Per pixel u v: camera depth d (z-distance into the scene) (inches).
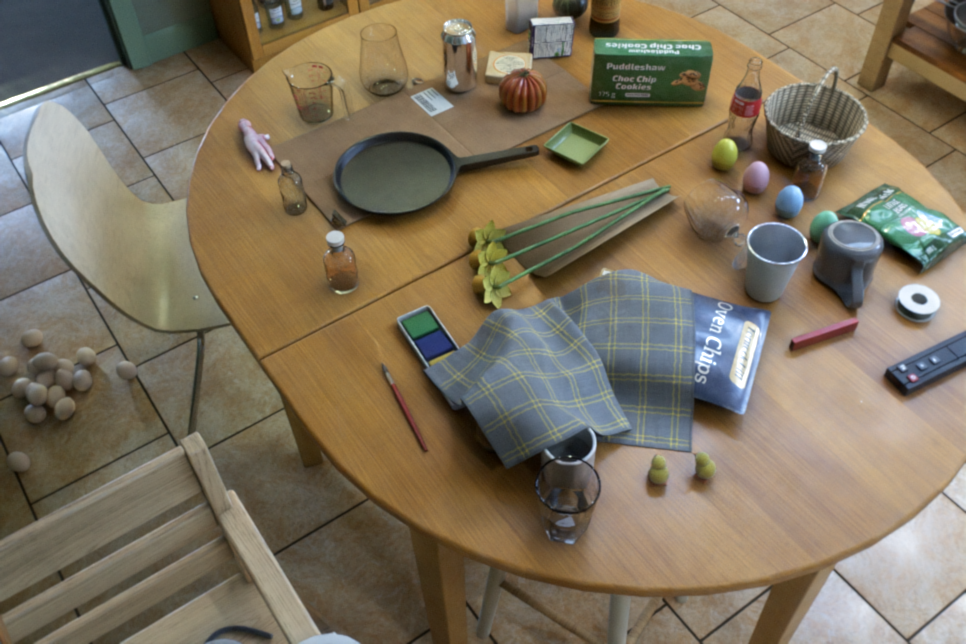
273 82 73.47
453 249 61.22
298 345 56.32
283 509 82.27
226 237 62.43
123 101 120.97
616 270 59.68
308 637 44.02
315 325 57.30
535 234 61.63
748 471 50.03
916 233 59.14
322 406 53.40
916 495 48.88
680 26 77.15
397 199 63.94
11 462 84.24
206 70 124.92
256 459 85.65
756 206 63.17
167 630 52.51
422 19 78.71
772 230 56.54
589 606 75.95
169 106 120.05
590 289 56.69
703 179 65.03
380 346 56.13
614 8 74.12
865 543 47.27
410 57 75.21
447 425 52.37
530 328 53.92
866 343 55.42
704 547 47.27
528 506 48.99
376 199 63.99
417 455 51.15
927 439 51.06
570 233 61.83
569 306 57.06
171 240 78.82
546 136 68.43
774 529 47.82
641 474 50.06
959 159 109.97
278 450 86.22
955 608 75.15
